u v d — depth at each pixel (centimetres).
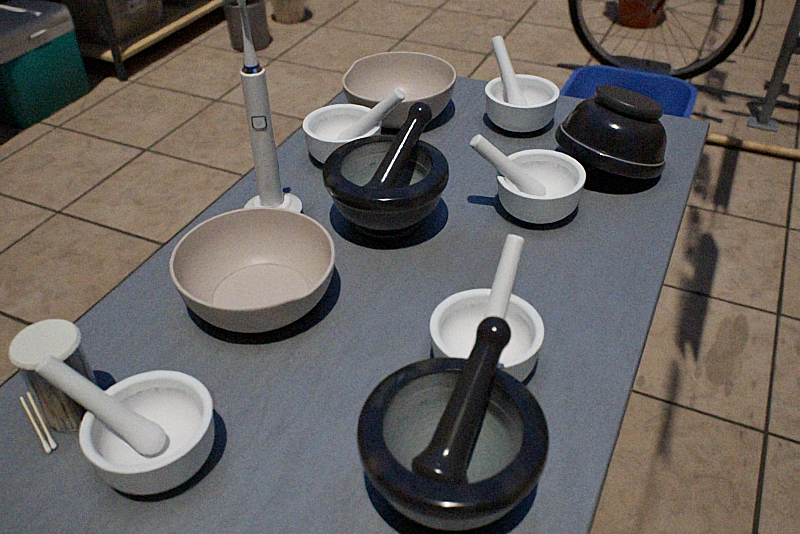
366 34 334.1
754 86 289.5
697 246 211.3
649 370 174.9
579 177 83.3
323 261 76.1
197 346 70.7
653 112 86.6
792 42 244.9
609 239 82.9
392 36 332.3
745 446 157.9
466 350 68.0
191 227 85.6
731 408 165.8
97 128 269.2
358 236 83.9
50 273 205.5
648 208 87.5
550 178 88.4
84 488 58.6
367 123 92.6
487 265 79.6
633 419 163.7
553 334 71.4
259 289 76.3
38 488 58.7
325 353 69.7
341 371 68.0
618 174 87.1
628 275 78.0
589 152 87.1
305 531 55.5
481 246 82.2
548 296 75.6
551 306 74.4
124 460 58.8
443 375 57.9
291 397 65.6
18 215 227.1
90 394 56.7
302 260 78.5
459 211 87.4
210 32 337.9
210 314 67.6
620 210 87.2
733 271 202.6
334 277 78.3
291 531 55.5
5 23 258.3
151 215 226.6
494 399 57.4
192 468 56.9
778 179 238.1
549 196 80.7
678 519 144.7
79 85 285.9
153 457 59.4
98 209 229.4
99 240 216.8
